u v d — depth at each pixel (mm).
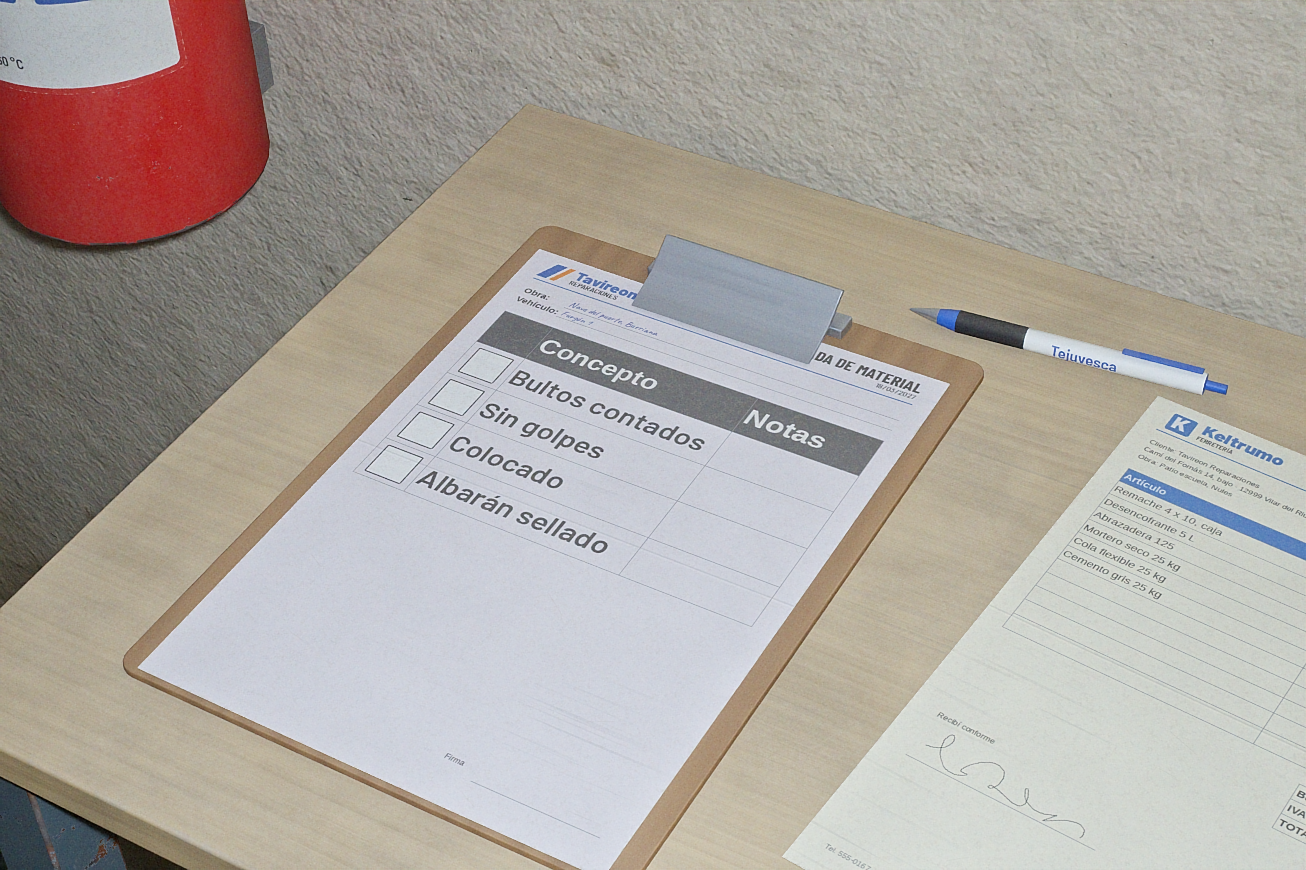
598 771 824
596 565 902
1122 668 857
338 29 1213
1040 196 1041
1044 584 891
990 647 867
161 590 906
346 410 983
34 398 1614
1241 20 931
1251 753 824
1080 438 953
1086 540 908
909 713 844
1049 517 919
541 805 813
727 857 798
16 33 1086
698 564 900
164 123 1132
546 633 876
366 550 913
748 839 804
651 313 1018
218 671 866
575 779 821
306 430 975
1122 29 963
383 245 1070
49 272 1504
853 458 942
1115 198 1020
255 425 978
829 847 799
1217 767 819
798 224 1071
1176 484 930
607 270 1043
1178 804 808
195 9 1111
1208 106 964
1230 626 870
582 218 1080
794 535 910
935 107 1040
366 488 940
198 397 1504
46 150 1133
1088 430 957
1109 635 869
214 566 910
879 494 927
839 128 1077
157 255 1428
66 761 842
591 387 982
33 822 900
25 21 1079
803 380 980
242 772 835
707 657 863
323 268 1349
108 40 1089
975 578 895
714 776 826
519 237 1071
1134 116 987
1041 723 838
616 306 1023
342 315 1032
